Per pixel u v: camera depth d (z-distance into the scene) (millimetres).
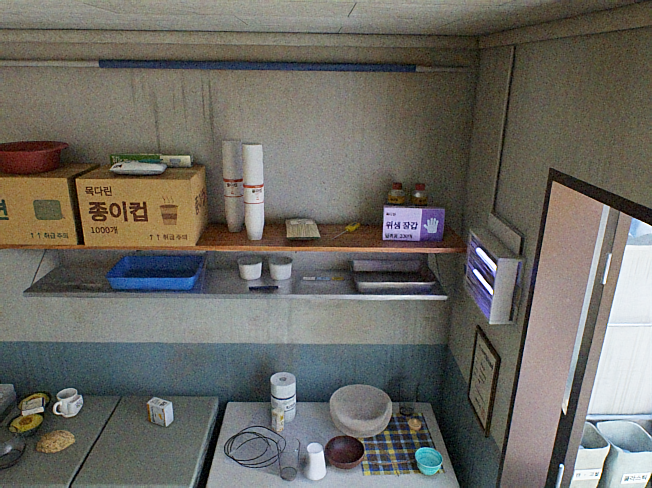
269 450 2056
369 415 2270
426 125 2013
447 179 2088
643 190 964
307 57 1921
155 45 1898
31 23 1632
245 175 1842
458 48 1918
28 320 2277
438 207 1921
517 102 1569
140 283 1937
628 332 2685
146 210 1791
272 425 2155
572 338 1493
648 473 2621
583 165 1182
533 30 1423
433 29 1651
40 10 1260
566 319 1471
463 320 2111
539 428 1601
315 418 2251
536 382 1543
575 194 1345
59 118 1982
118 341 2319
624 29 1013
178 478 1869
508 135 1641
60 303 2251
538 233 1416
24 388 2398
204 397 2336
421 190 1990
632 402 2837
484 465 1834
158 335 2312
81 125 1993
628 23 989
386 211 1911
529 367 1524
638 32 981
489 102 1821
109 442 2043
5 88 1941
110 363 2358
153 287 1949
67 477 1862
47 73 1926
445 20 1365
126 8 1202
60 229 1817
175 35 1874
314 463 1895
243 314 2282
